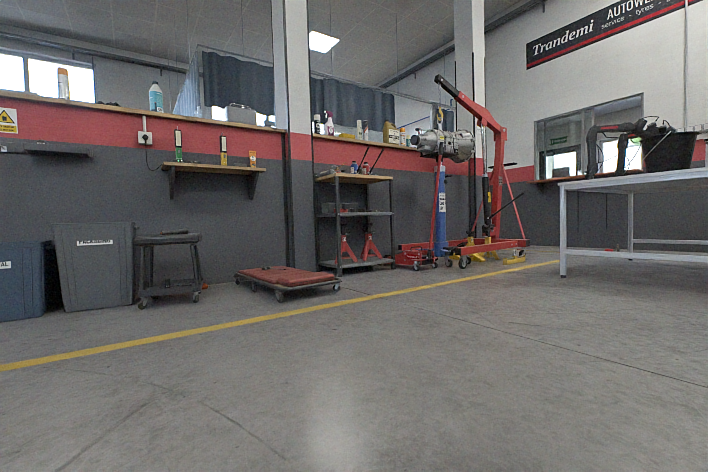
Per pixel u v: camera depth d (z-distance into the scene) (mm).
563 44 4850
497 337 1310
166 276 2509
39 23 5508
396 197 3802
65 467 657
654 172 2241
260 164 2901
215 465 654
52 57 5878
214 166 2446
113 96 6358
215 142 2688
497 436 716
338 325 1527
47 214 2119
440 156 2918
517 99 5473
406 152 3876
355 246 3492
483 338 1304
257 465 651
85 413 851
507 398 866
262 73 4340
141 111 2363
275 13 3065
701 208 3757
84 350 1299
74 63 6092
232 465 653
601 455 647
